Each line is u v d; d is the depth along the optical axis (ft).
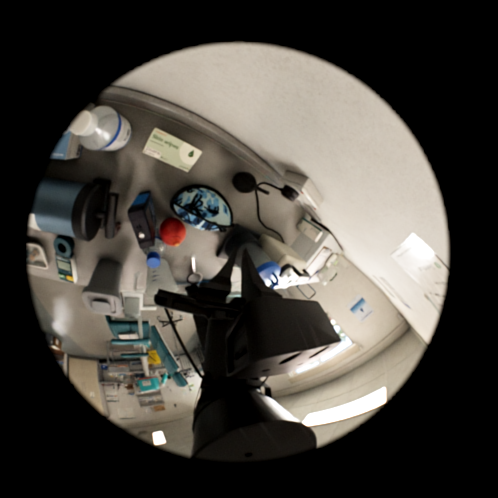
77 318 3.658
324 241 2.247
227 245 1.518
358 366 3.879
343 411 1.775
